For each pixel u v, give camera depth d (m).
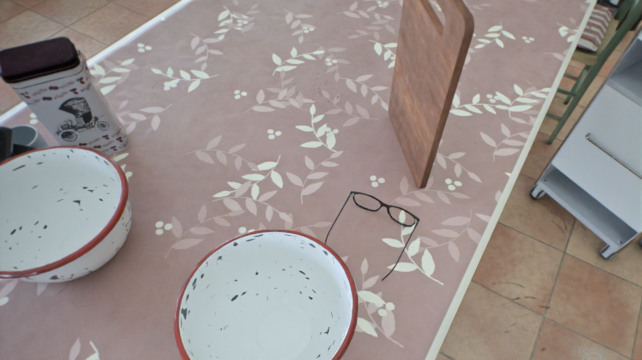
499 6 1.118
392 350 0.592
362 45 0.992
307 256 0.586
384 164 0.789
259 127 0.826
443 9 0.523
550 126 1.975
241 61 0.936
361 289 0.646
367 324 0.614
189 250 0.668
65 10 2.291
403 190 0.757
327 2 1.087
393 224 0.715
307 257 0.588
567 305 1.471
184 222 0.697
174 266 0.652
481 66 0.970
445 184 0.769
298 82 0.907
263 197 0.733
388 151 0.808
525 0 1.141
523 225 1.652
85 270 0.573
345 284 0.536
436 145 0.651
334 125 0.840
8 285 0.620
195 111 0.842
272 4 1.068
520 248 1.592
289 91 0.889
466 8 0.488
